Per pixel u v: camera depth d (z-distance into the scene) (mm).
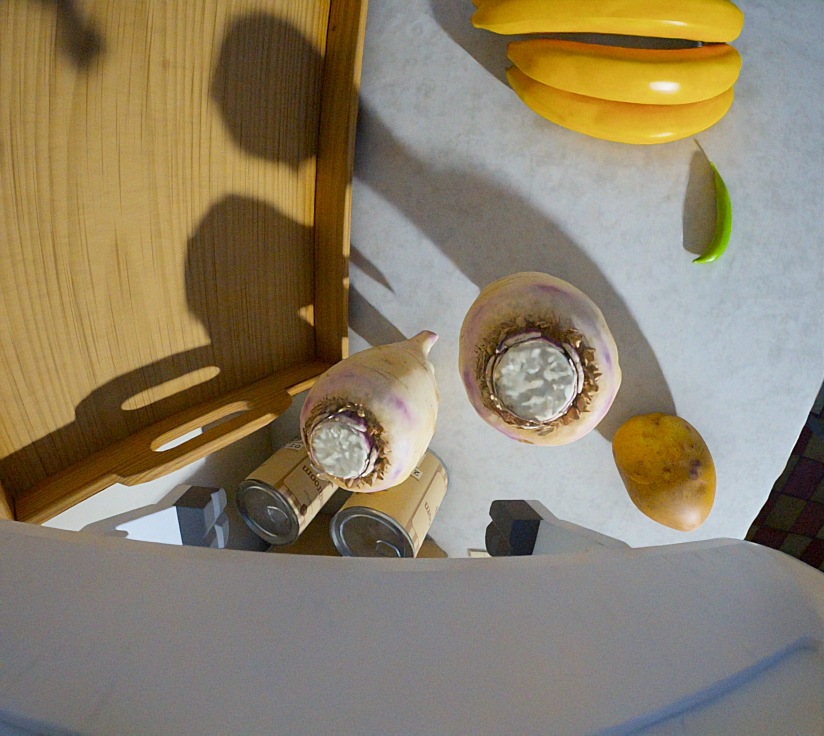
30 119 73
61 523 179
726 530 320
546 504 368
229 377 269
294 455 349
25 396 133
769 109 133
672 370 267
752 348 233
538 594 53
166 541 77
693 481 238
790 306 204
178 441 287
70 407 161
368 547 310
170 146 147
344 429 200
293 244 269
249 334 270
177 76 122
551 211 235
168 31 99
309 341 331
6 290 104
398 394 205
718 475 296
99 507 212
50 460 156
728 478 294
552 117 182
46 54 59
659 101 134
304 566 52
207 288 221
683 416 282
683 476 238
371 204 266
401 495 308
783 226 176
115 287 162
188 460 195
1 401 120
